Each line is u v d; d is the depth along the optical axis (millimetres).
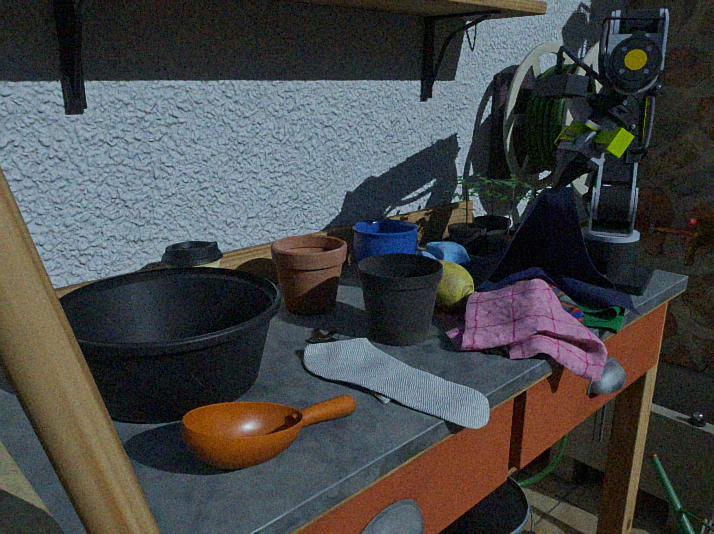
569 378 826
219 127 914
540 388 770
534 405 769
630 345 961
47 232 777
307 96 1015
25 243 176
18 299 175
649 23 812
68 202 787
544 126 1291
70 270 807
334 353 736
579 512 1708
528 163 1395
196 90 876
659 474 1489
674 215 1743
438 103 1251
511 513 1216
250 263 976
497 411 705
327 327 844
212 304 768
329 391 669
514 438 776
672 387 1799
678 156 1701
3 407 638
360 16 1057
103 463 205
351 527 559
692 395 1761
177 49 843
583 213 1814
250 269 979
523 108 1424
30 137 740
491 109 1382
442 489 657
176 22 833
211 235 944
